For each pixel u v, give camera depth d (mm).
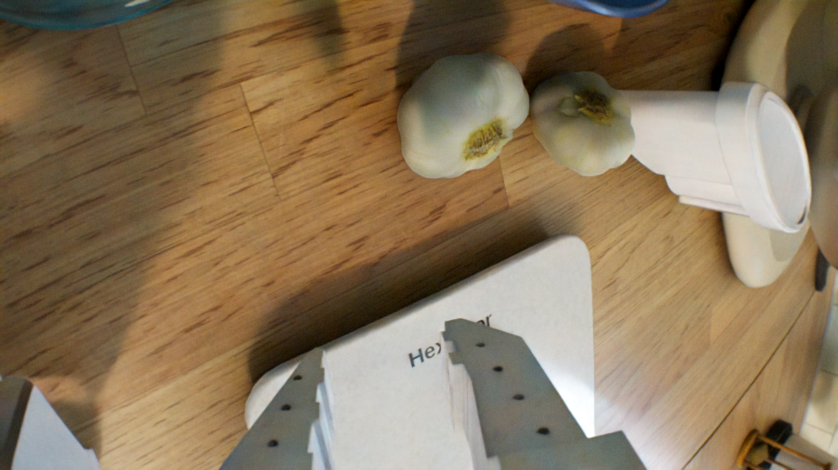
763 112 173
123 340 143
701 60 283
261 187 158
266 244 163
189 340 155
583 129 183
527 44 204
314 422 81
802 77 311
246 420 154
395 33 171
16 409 88
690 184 228
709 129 186
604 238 259
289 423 80
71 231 129
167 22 131
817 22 324
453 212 201
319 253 174
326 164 169
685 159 210
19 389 96
